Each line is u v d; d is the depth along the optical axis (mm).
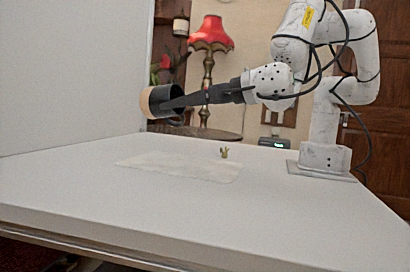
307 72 658
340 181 799
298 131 2821
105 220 419
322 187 717
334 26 682
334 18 683
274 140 2543
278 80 589
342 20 664
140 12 1319
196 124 3064
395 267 364
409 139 2566
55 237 455
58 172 634
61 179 588
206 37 2477
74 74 941
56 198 485
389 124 2590
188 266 408
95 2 1001
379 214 557
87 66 1000
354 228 477
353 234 452
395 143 2596
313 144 864
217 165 839
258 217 485
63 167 677
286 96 606
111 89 1162
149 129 1796
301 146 890
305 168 852
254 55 2848
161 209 480
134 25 1280
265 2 2773
